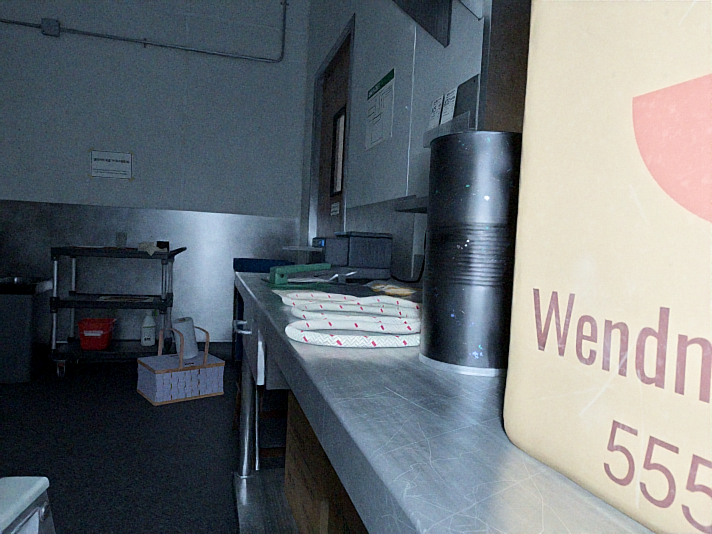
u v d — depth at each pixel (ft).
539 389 0.821
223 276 12.826
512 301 0.898
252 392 4.973
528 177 0.858
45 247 11.687
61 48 11.562
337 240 4.532
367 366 1.403
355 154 8.409
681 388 0.596
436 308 1.424
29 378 10.325
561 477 0.767
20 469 6.599
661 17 0.636
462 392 1.195
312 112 12.218
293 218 13.233
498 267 1.344
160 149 12.259
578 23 0.771
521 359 0.861
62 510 5.684
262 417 8.399
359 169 8.149
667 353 0.613
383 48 7.199
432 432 0.926
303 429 4.077
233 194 12.791
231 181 12.760
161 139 12.253
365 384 1.221
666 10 0.630
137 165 12.138
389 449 0.839
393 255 6.477
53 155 11.637
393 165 6.628
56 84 11.574
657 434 0.622
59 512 5.641
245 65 12.697
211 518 5.665
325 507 3.509
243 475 4.984
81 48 11.673
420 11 5.096
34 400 9.262
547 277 0.813
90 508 5.751
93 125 11.829
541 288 0.823
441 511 0.650
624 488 0.656
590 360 0.728
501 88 4.440
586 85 0.752
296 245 13.297
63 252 10.471
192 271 12.611
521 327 0.862
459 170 1.368
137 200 12.181
